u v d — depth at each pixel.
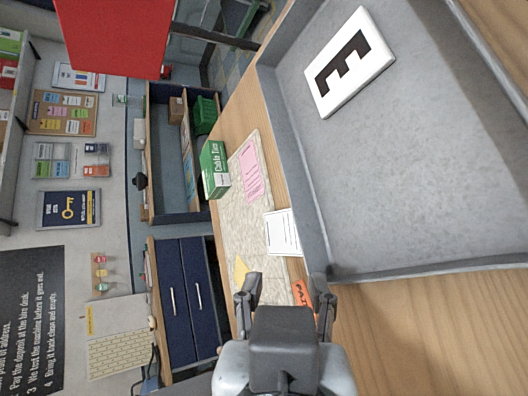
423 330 0.179
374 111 0.211
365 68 0.207
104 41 0.360
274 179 0.367
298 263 0.323
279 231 0.352
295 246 0.323
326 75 0.249
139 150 2.272
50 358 1.448
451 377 0.161
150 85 2.262
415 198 0.182
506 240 0.133
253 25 1.959
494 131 0.136
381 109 0.205
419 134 0.177
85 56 0.375
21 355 1.395
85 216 1.846
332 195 0.262
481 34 0.137
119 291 1.788
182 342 1.371
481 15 0.141
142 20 0.344
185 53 2.776
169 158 2.392
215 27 2.527
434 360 0.171
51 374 1.425
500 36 0.134
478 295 0.148
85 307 1.548
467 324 0.153
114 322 1.599
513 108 0.128
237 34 1.861
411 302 0.188
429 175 0.172
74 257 1.719
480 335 0.147
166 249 1.532
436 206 0.168
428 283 0.177
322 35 0.260
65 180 1.869
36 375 1.394
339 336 0.259
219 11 2.353
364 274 0.217
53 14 2.062
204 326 1.464
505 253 0.131
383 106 0.203
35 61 2.067
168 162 2.372
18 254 1.555
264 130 0.387
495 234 0.137
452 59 0.153
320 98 0.259
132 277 1.870
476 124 0.143
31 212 1.678
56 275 1.620
